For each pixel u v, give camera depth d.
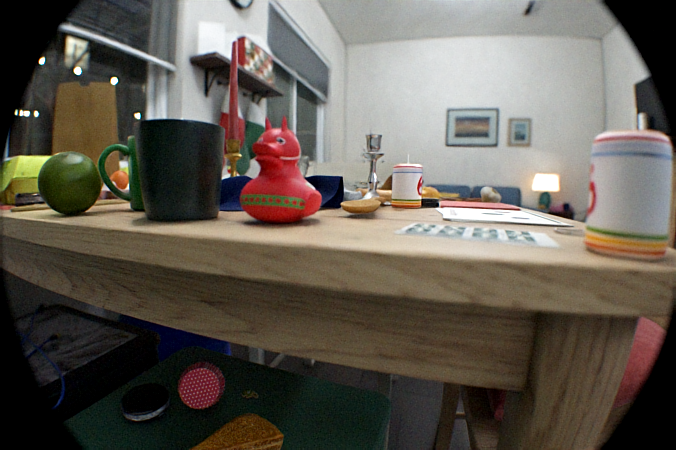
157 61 1.245
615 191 0.149
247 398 0.444
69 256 0.337
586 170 3.282
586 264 0.139
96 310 1.022
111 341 0.569
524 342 0.201
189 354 0.556
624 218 0.145
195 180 0.271
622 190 0.145
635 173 0.139
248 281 0.260
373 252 0.169
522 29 3.176
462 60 3.538
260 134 1.897
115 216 0.304
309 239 0.195
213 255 0.201
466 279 0.156
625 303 0.134
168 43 1.364
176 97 1.387
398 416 0.985
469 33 3.419
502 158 3.551
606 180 0.154
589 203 0.170
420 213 0.402
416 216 0.360
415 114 3.781
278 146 0.252
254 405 0.430
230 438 0.303
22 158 0.455
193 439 0.354
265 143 0.241
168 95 1.400
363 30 3.506
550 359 0.179
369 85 3.900
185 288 0.282
